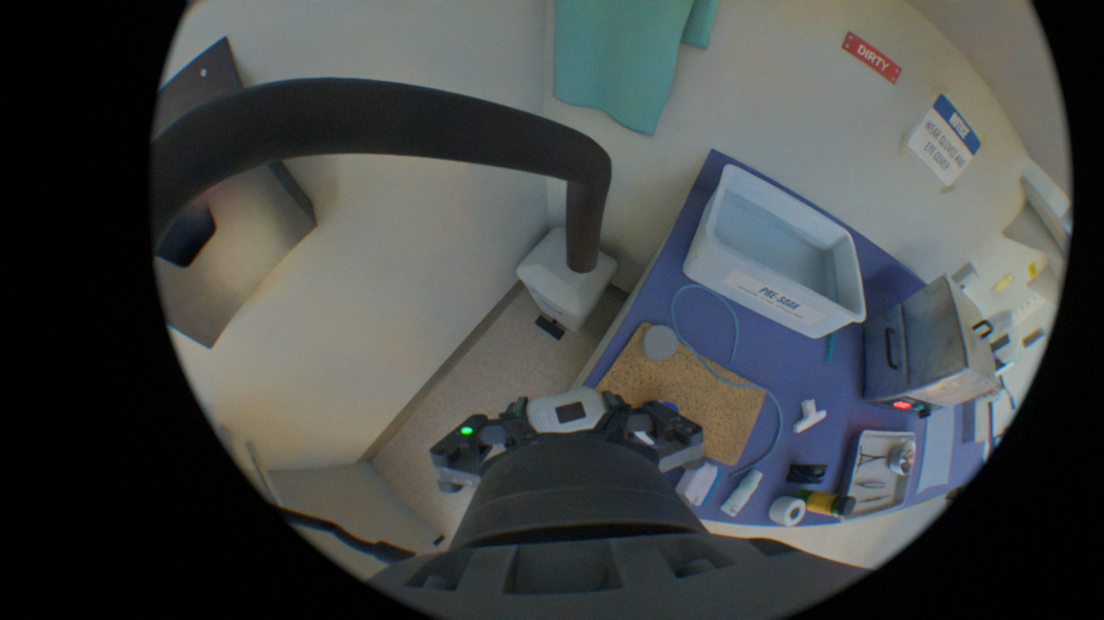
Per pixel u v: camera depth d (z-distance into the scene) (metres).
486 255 0.785
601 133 0.659
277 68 0.101
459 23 0.341
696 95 0.466
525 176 0.801
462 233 0.629
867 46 0.222
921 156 0.233
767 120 0.414
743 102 0.422
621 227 0.860
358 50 0.207
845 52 0.256
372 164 0.315
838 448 0.151
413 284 0.506
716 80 0.425
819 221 0.393
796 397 0.238
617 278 1.113
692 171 0.580
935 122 0.186
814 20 0.260
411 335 0.540
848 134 0.327
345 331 0.311
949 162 0.186
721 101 0.445
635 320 0.329
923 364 0.120
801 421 0.203
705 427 0.217
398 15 0.234
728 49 0.377
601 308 1.174
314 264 0.234
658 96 0.433
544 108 0.711
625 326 0.321
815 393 0.237
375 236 0.365
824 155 0.378
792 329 0.328
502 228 0.810
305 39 0.122
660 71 0.396
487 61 0.450
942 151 0.192
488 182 0.647
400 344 0.499
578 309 0.710
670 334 0.297
